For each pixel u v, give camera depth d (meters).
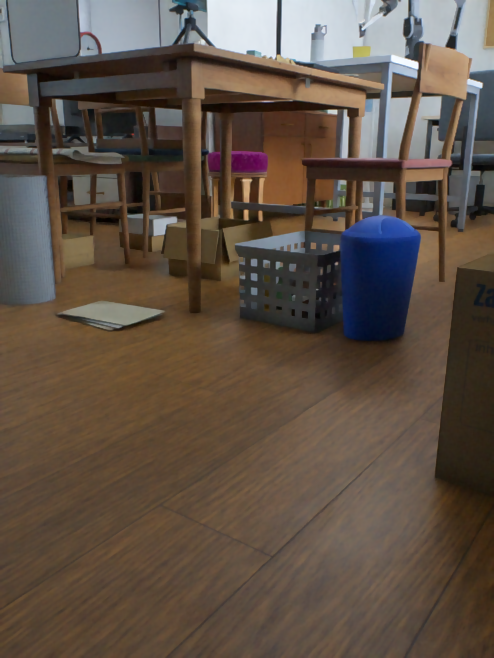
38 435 1.054
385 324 1.585
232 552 0.753
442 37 4.918
